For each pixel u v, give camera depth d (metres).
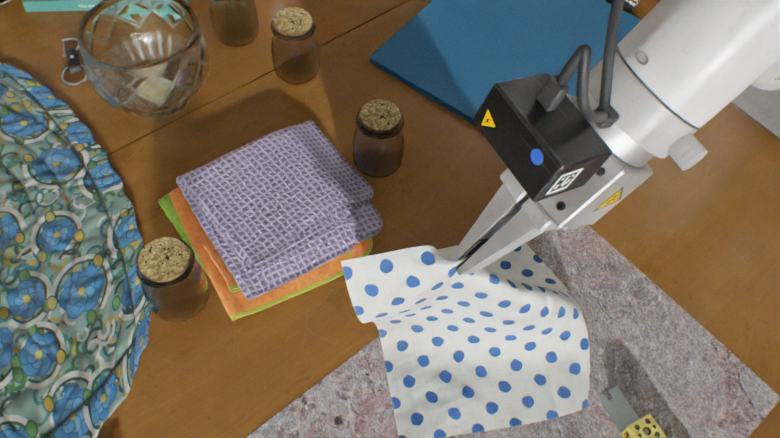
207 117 0.812
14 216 0.715
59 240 0.702
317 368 0.652
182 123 0.805
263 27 0.902
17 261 0.686
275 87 0.846
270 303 0.678
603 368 0.672
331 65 0.873
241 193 0.725
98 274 0.687
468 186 0.783
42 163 0.755
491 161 0.805
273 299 0.680
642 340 0.691
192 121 0.807
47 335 0.647
